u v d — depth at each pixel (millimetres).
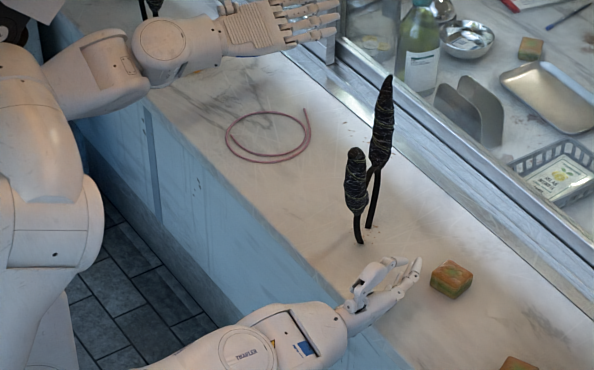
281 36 1593
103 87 1502
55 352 1369
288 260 2309
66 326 1346
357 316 1396
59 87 1489
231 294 2671
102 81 1502
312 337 1344
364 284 1382
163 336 2829
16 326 1021
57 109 1043
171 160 2629
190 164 2538
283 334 1324
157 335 2831
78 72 1492
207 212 2576
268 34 1583
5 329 1016
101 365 2767
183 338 2824
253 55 1589
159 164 2708
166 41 1512
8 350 1029
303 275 2278
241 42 1572
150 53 1503
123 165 2940
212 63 1569
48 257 1005
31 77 1053
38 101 1028
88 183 1027
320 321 1363
